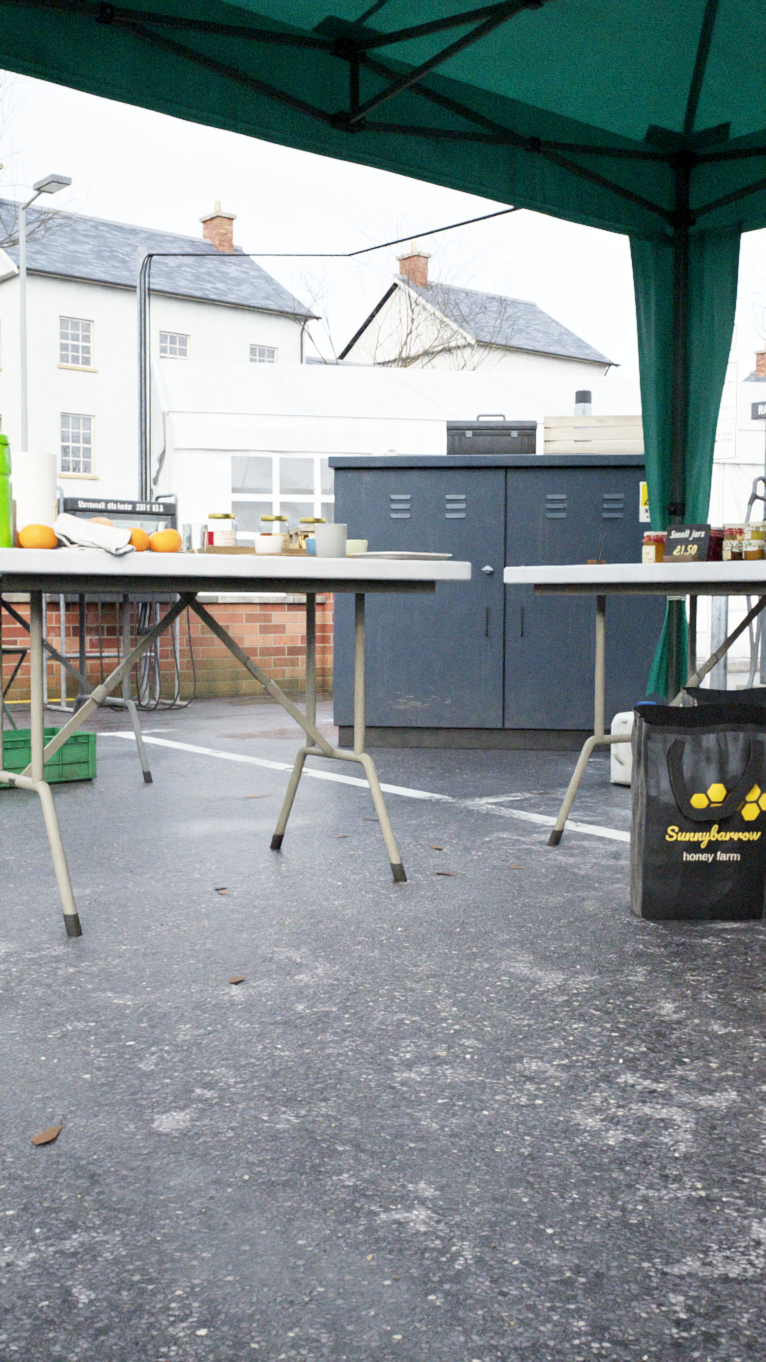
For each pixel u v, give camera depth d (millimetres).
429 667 5859
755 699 3128
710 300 4731
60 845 2648
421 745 5913
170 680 8575
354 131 3840
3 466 2518
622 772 4719
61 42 3305
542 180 4373
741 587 3047
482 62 4031
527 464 5729
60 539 2572
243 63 3638
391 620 5866
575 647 5780
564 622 5779
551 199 4395
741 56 4191
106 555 2563
